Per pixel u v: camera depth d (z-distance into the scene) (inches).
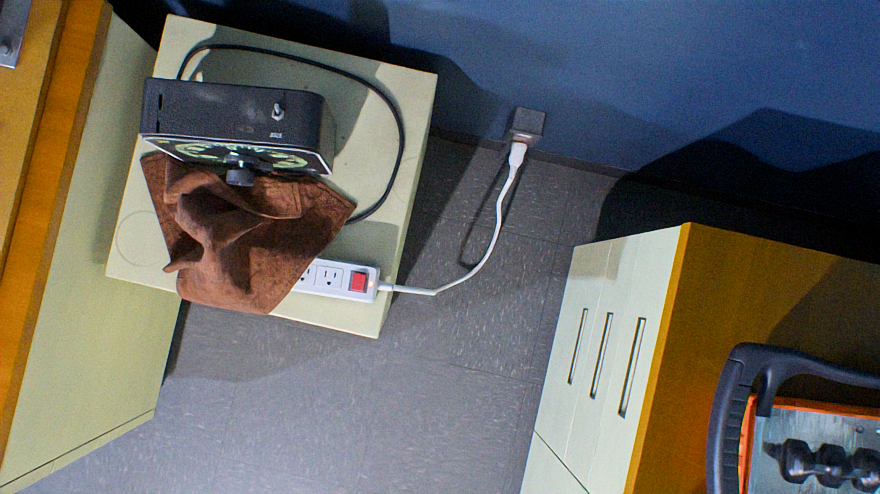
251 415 64.98
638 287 42.27
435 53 42.78
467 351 65.10
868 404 35.92
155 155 41.84
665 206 65.45
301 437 64.90
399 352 65.12
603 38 34.80
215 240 37.84
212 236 37.85
